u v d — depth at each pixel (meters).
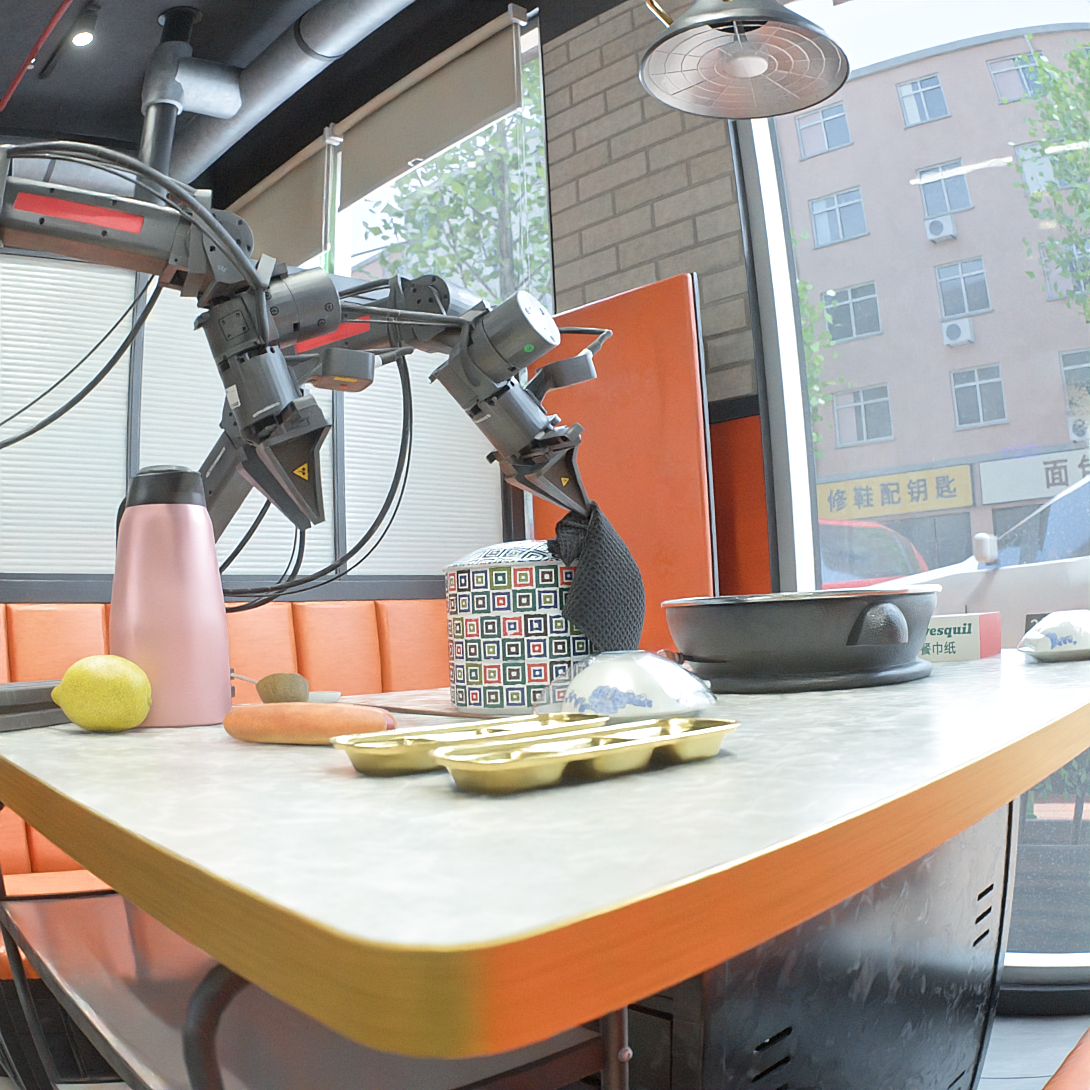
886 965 0.848
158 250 0.759
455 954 0.273
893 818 0.445
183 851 0.389
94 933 0.788
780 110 1.375
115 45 3.013
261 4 2.958
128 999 0.632
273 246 3.622
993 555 3.584
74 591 1.533
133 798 0.512
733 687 1.079
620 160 2.356
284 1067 0.543
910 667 1.073
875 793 0.459
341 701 1.211
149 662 0.900
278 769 0.636
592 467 2.102
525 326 0.879
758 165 2.088
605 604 0.955
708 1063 0.649
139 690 0.837
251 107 3.057
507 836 0.423
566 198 2.490
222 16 2.989
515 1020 0.279
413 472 2.065
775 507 2.062
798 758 0.593
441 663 1.999
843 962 0.791
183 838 0.415
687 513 1.921
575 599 0.953
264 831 0.436
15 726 0.823
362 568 1.961
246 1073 0.526
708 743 0.616
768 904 0.370
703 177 2.164
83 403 1.582
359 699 1.237
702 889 0.342
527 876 0.352
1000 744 0.559
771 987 0.713
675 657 1.170
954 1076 1.001
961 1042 1.005
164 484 0.936
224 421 1.050
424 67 2.882
